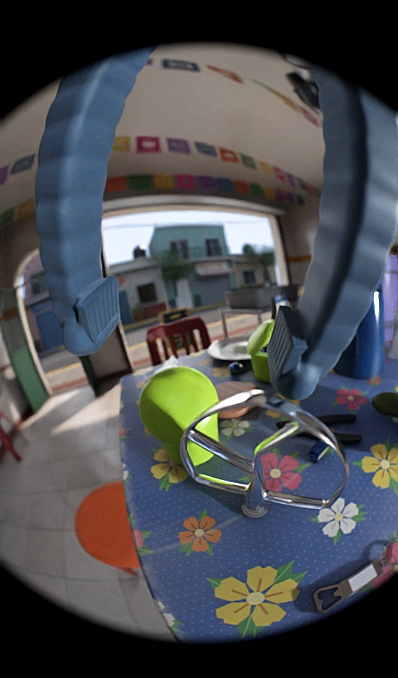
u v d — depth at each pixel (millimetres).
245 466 95
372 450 118
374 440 128
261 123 845
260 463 90
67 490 650
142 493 148
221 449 104
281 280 3722
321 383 282
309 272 75
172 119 776
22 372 1527
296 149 1225
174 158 1492
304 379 84
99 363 2305
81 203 51
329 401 230
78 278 75
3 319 1391
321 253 60
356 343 233
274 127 877
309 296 78
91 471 846
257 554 68
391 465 85
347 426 171
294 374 86
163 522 112
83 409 1662
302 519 88
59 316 89
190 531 101
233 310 1149
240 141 1223
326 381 282
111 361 2380
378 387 207
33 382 1722
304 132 833
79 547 300
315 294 70
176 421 158
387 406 134
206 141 1218
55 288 73
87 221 61
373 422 153
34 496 503
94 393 1915
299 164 1579
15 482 533
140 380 461
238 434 224
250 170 1921
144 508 128
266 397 75
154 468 185
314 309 73
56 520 407
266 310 962
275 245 3484
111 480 792
